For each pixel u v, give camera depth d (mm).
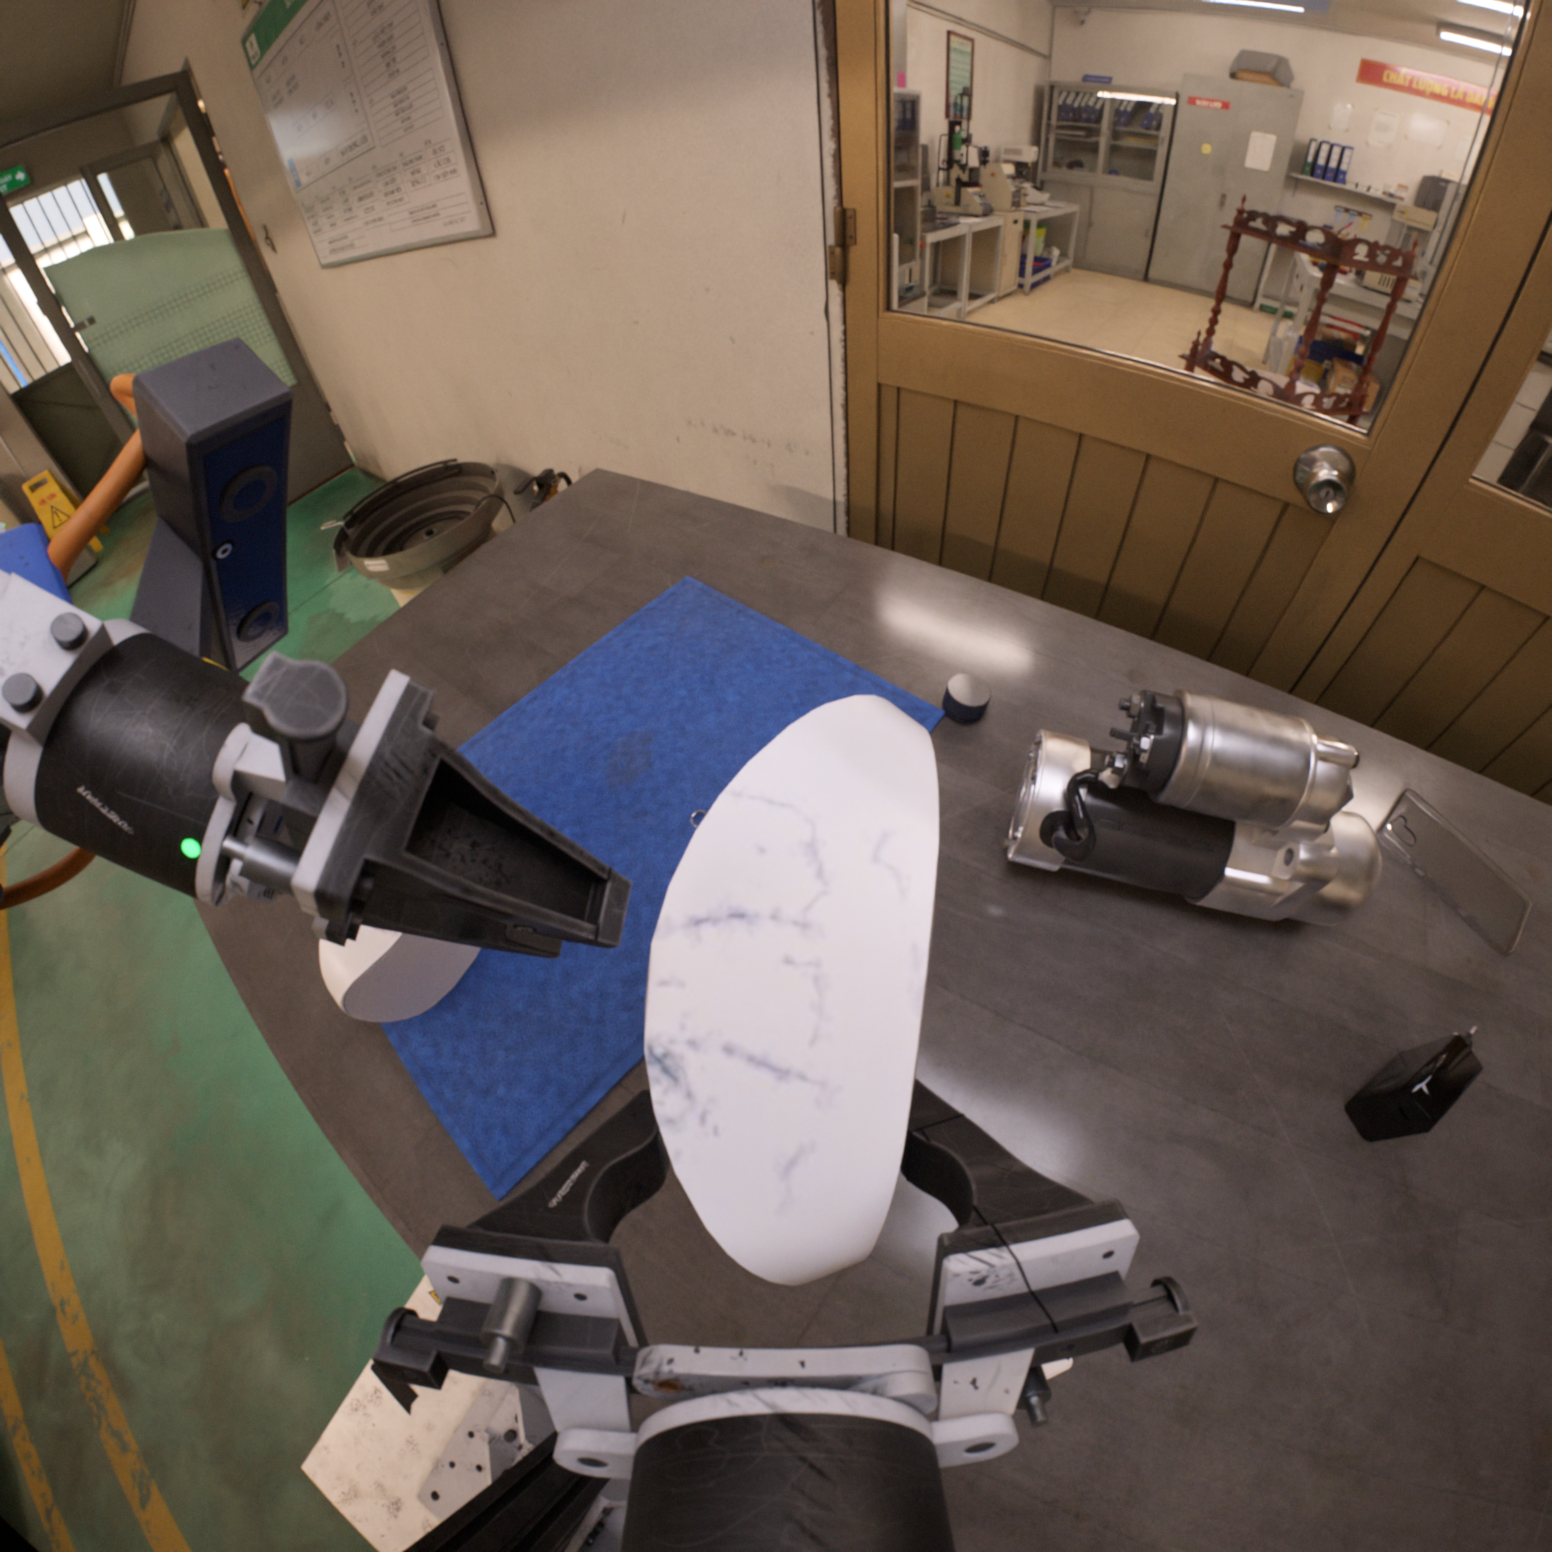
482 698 555
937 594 619
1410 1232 205
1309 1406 160
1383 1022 294
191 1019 928
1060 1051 323
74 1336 449
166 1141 746
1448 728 627
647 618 613
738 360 990
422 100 901
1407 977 310
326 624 1856
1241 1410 168
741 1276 249
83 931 1039
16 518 2322
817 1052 151
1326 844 281
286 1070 314
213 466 105
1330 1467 134
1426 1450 123
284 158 1318
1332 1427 148
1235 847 319
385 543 1581
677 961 163
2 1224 536
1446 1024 281
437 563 1443
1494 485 457
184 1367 480
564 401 1356
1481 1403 127
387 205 1196
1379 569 585
